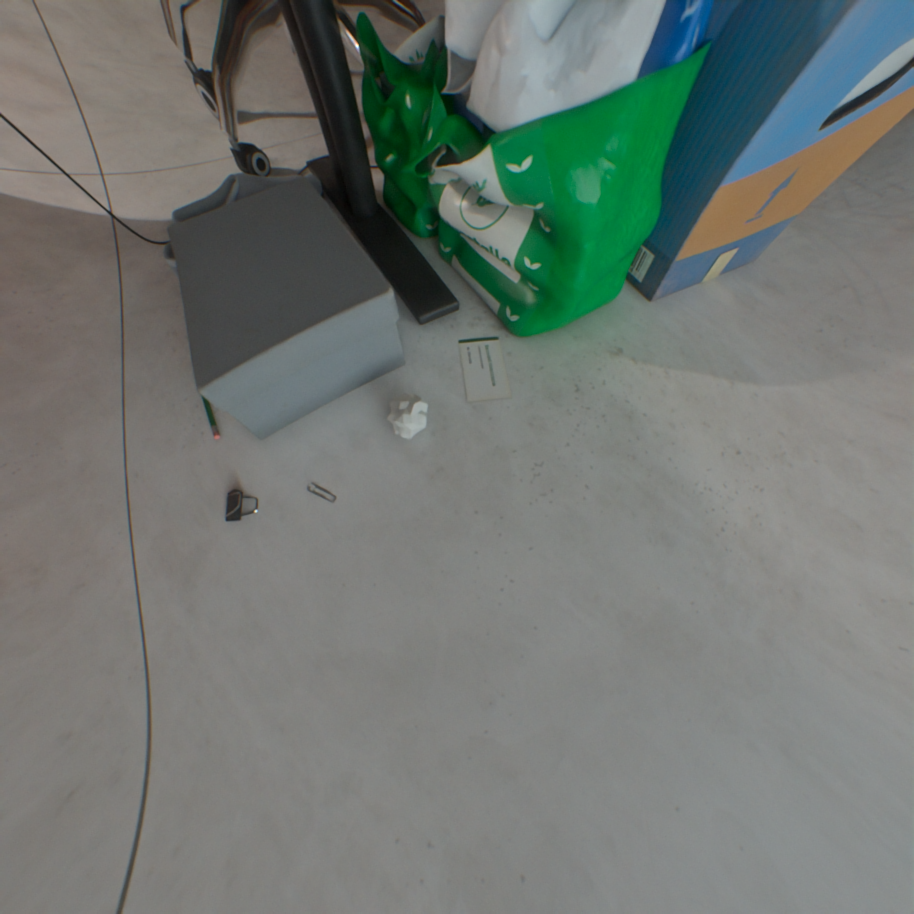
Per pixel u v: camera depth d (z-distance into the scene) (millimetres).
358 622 299
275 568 316
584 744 258
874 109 322
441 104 270
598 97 206
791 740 256
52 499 339
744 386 397
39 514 332
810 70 235
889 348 425
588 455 360
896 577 307
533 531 331
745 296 463
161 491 343
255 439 367
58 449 364
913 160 589
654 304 445
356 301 290
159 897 227
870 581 305
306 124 696
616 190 245
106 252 511
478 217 334
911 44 292
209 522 331
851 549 317
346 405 382
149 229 538
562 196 245
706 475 351
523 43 189
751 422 377
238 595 304
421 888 222
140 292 473
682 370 403
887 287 472
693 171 297
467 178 258
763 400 389
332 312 286
